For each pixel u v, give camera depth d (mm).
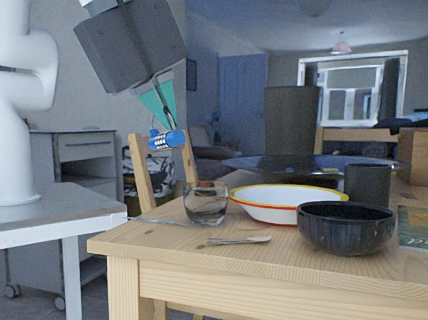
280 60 9347
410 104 8352
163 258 570
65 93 3119
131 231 659
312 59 9266
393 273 480
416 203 864
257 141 6642
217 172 4350
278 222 677
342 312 514
